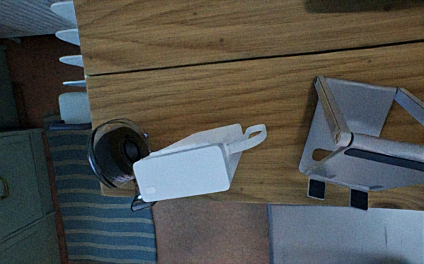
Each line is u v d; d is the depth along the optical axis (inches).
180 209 44.59
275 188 9.16
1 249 41.73
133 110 10.01
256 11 8.21
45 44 45.18
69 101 16.50
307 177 8.79
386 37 7.46
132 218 47.22
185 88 9.30
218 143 4.75
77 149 47.42
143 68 9.60
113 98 10.14
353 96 7.64
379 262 11.45
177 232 45.66
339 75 7.95
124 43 9.57
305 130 8.52
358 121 7.78
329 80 7.71
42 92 47.33
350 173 6.27
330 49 7.90
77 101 16.34
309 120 8.43
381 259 11.40
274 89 8.52
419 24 7.23
